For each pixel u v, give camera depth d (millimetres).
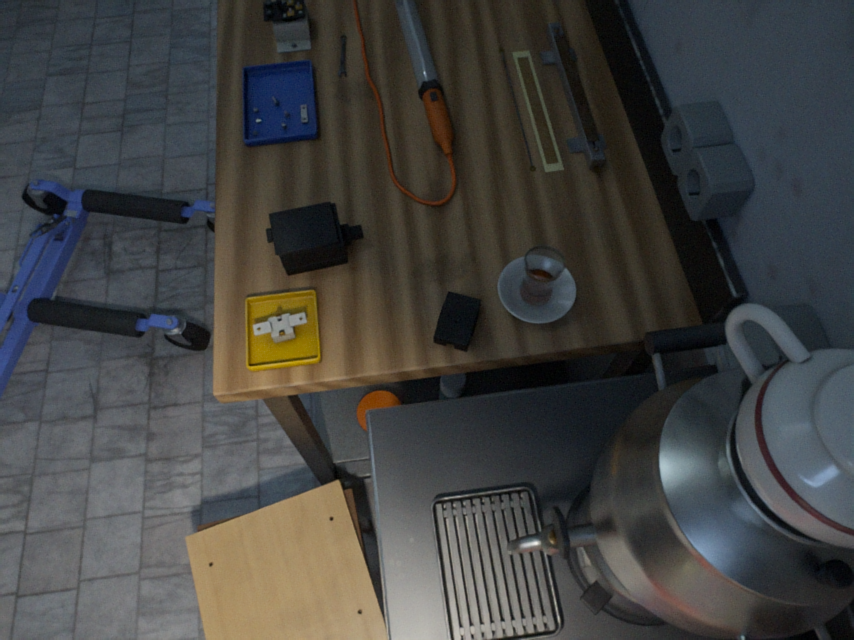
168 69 2408
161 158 2218
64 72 2411
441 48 1160
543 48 1155
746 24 755
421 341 903
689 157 817
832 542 375
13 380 1861
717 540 447
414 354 894
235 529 1210
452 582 763
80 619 1577
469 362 890
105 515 1687
